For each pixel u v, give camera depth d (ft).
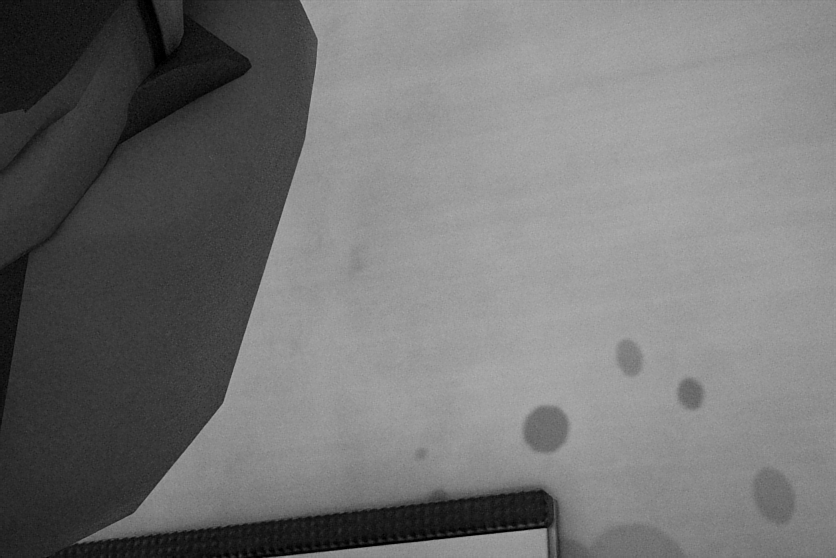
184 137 0.185
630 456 0.617
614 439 0.622
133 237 0.182
